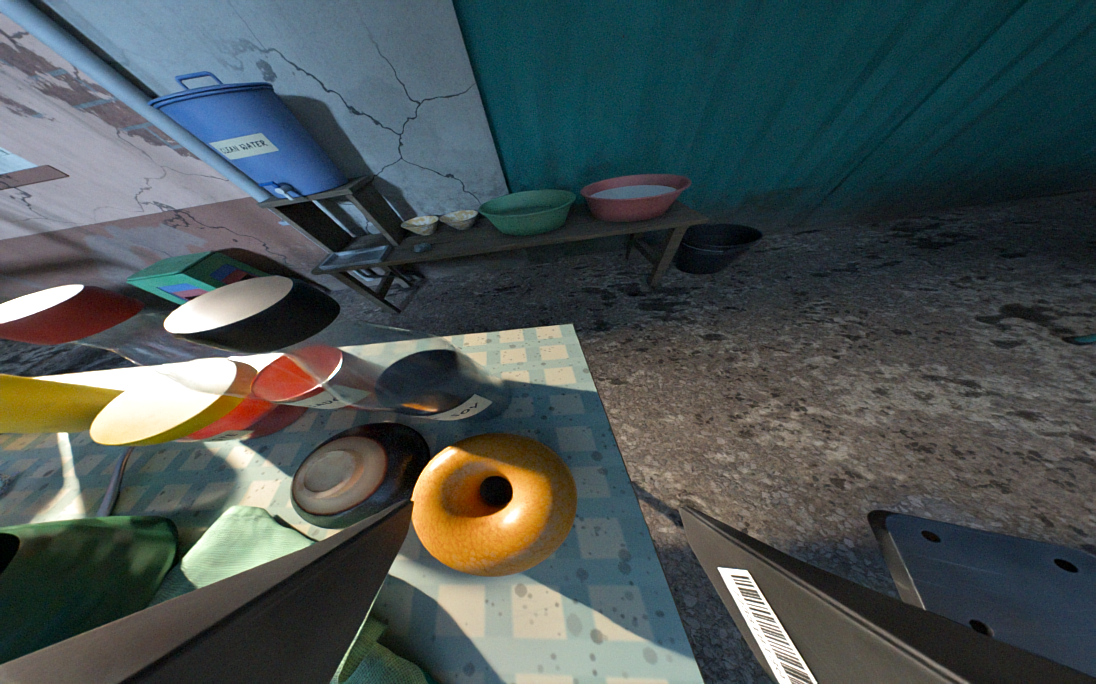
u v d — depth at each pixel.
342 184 0.880
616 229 0.906
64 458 0.243
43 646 0.109
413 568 0.148
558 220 0.930
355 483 0.161
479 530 0.130
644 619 0.123
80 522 0.151
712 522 0.060
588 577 0.135
